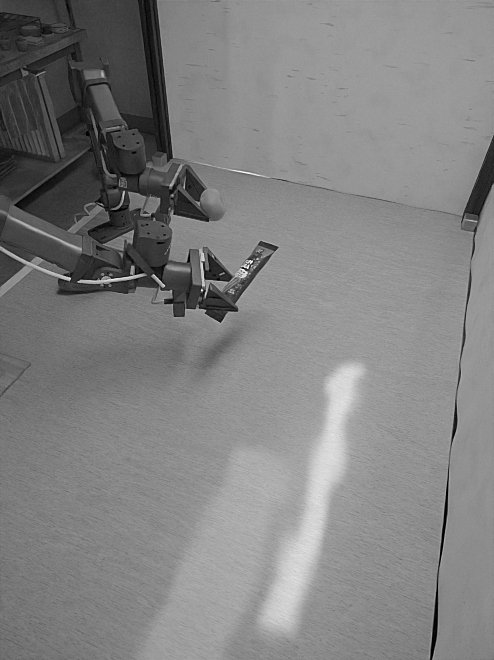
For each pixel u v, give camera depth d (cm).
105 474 87.3
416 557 78.1
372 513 83.0
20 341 110.1
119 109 385.2
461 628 60.5
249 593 73.9
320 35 132.3
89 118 119.9
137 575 75.5
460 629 60.7
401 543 79.6
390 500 84.7
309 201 155.6
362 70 134.1
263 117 153.4
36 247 80.0
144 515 82.1
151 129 387.2
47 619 71.2
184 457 89.9
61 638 69.6
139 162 98.5
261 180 164.9
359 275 129.1
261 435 93.6
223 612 72.1
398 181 151.1
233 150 164.7
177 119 165.0
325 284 126.2
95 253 84.4
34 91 240.8
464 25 119.6
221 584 74.7
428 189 149.0
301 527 81.1
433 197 150.1
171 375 103.8
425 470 88.9
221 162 169.2
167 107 162.5
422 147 141.6
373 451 91.5
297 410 97.8
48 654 68.2
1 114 230.3
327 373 104.9
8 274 262.0
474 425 80.2
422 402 99.8
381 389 102.0
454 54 124.1
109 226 140.2
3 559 77.0
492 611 52.1
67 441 92.0
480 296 108.5
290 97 146.4
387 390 101.8
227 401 99.1
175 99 160.4
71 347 109.1
